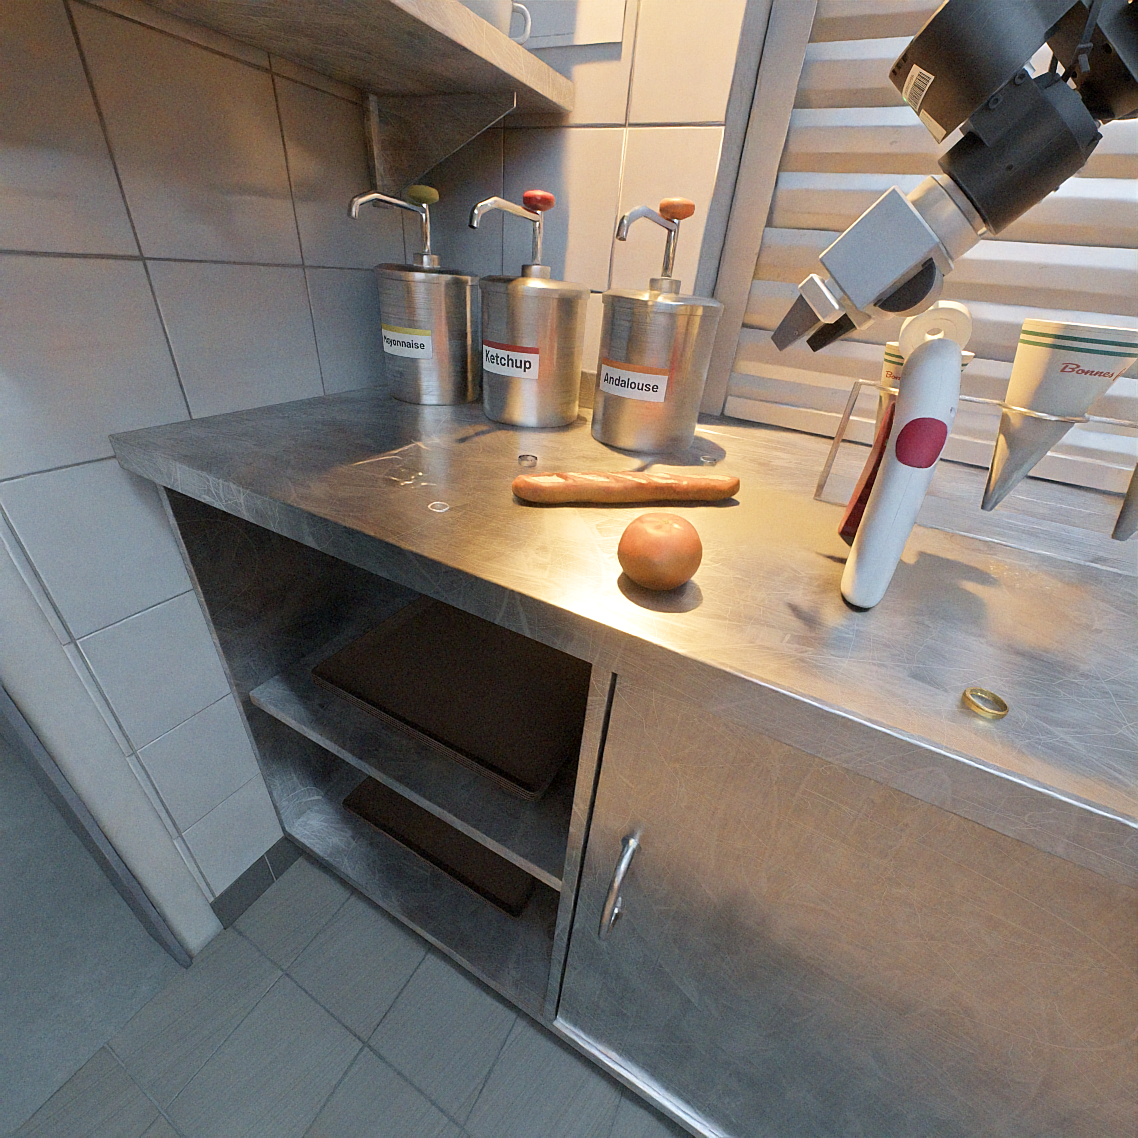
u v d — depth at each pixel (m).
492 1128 0.776
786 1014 0.494
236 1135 0.748
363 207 0.766
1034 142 0.271
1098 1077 0.355
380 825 0.997
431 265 0.743
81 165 0.494
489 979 0.817
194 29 0.536
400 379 0.781
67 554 0.577
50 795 0.709
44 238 0.487
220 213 0.607
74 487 0.564
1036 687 0.327
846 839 0.368
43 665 0.594
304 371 0.763
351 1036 0.852
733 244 0.781
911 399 0.359
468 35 0.513
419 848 0.967
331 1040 0.846
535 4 0.676
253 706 0.831
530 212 0.639
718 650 0.332
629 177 0.713
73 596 0.594
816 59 0.681
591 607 0.361
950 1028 0.401
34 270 0.488
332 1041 0.845
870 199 0.708
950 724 0.292
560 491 0.500
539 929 0.881
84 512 0.579
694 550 0.365
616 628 0.344
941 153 0.658
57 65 0.461
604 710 0.420
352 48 0.547
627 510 0.513
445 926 0.873
